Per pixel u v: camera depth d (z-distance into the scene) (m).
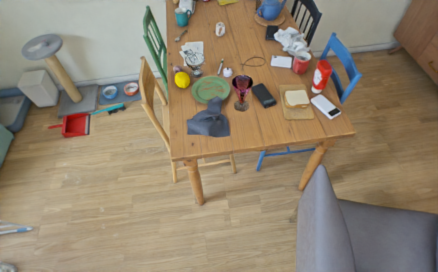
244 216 1.739
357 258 1.118
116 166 2.013
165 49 2.024
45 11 1.938
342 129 1.200
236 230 1.689
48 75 2.338
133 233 1.710
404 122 2.113
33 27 2.023
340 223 1.012
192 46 1.615
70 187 1.927
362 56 2.608
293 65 1.409
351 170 1.891
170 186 1.893
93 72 2.440
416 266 1.079
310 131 1.203
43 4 1.897
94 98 2.414
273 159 1.979
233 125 1.246
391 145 1.994
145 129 2.209
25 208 1.847
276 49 1.560
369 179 1.843
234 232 1.682
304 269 1.070
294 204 1.768
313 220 1.054
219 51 1.576
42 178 1.983
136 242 1.675
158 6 2.024
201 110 1.311
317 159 1.452
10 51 2.157
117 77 2.509
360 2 2.211
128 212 1.795
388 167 1.888
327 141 1.293
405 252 1.109
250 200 1.801
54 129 2.261
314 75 1.302
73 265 1.611
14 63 2.252
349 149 1.994
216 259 1.593
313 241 1.007
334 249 0.935
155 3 2.002
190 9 1.815
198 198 1.676
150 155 2.056
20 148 2.160
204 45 1.618
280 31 1.590
